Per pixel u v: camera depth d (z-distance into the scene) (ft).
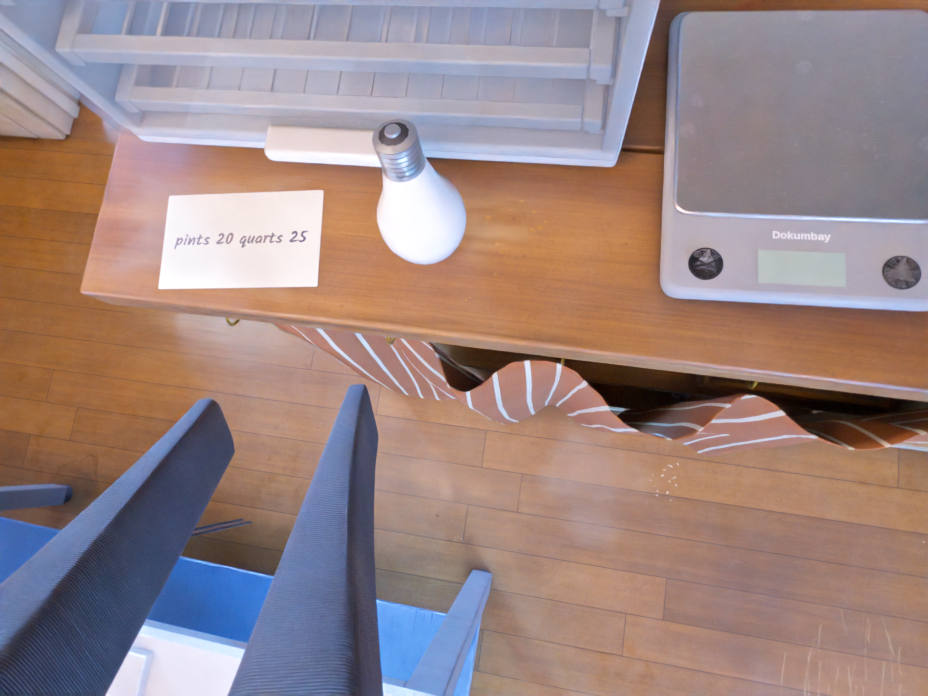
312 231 1.400
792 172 1.217
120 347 4.691
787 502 3.878
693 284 1.215
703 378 2.676
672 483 3.989
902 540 3.754
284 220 1.415
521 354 2.947
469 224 1.356
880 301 1.165
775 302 1.204
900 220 1.174
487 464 4.167
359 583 0.244
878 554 3.758
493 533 4.079
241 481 4.371
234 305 1.395
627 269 1.291
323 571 0.236
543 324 1.293
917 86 1.216
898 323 1.201
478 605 3.108
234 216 1.434
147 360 4.641
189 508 0.349
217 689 1.863
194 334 4.629
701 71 1.281
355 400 0.365
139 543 0.300
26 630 0.231
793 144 1.227
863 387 1.212
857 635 3.693
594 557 3.969
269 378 4.486
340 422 0.342
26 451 4.634
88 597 0.262
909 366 1.184
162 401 4.564
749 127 1.245
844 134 1.217
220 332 4.604
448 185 1.180
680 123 1.266
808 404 2.736
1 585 0.252
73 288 4.839
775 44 1.271
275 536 4.267
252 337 4.563
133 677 1.857
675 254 1.231
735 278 1.207
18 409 4.708
